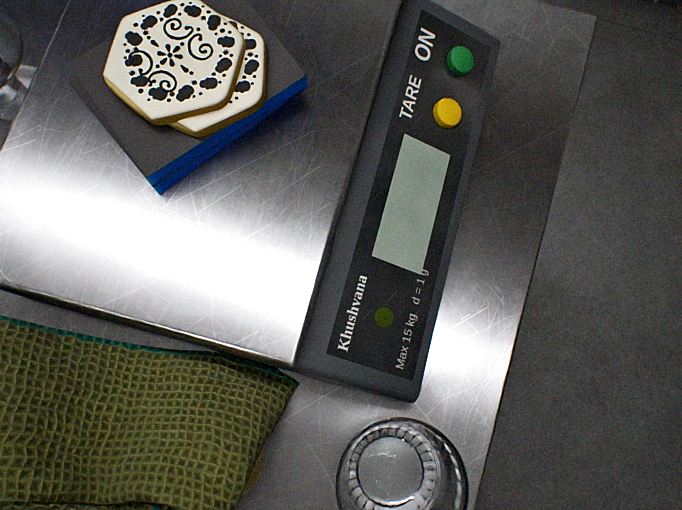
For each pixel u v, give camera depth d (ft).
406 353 1.261
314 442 1.329
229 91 1.116
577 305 4.392
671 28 5.027
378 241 1.271
